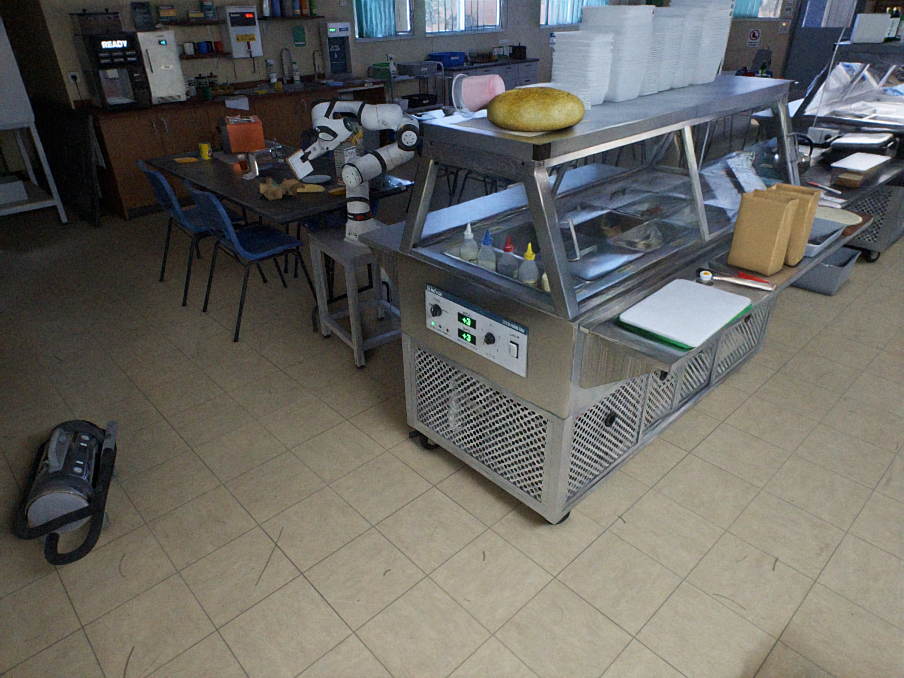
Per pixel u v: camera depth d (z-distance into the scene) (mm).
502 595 1959
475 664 1760
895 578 1990
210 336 3490
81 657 1799
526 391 1912
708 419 2740
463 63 7675
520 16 8461
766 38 9641
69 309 3827
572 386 1789
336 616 1903
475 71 7561
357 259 2880
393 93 7473
